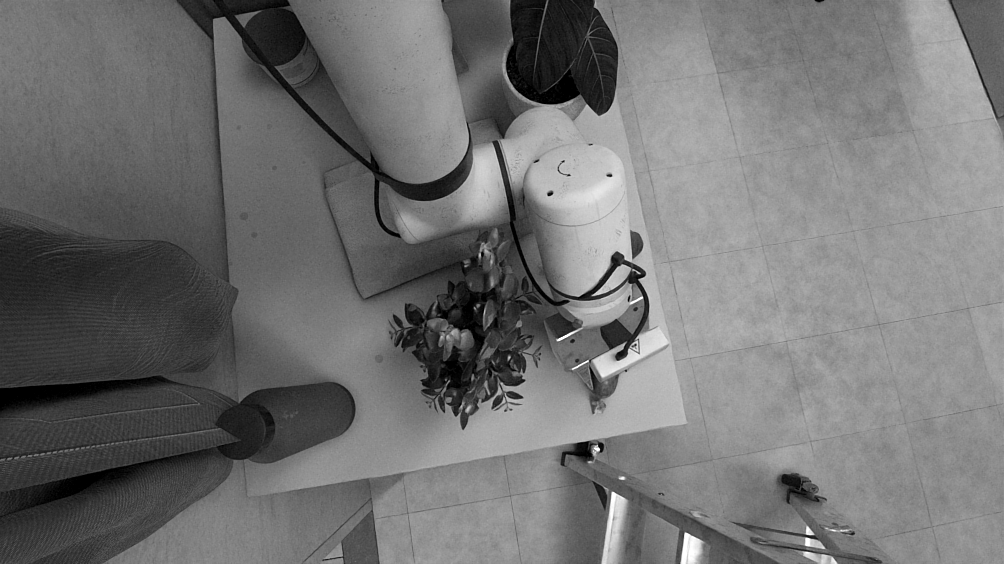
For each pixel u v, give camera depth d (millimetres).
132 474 436
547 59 633
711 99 1644
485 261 462
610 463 1460
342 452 758
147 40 749
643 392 770
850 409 1479
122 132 666
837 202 1584
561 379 774
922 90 1646
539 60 647
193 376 735
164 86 776
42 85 546
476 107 848
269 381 776
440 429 763
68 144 571
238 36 874
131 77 700
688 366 1503
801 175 1599
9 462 304
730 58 1668
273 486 751
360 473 753
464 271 556
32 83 533
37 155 527
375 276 766
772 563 746
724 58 1668
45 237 368
